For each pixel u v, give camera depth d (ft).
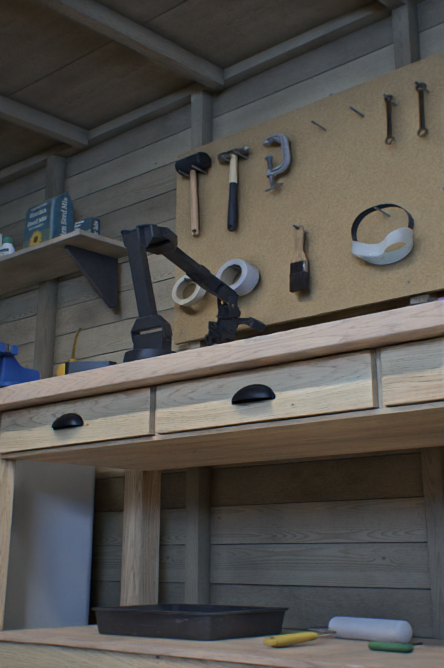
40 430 7.029
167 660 5.681
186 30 8.873
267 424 5.615
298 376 5.486
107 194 10.647
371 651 5.483
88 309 10.360
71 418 6.727
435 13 8.095
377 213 7.699
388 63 8.311
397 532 7.102
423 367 4.934
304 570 7.584
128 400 6.444
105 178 10.748
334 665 4.873
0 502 7.272
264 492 8.057
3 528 7.240
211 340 8.946
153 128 10.372
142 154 10.391
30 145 11.332
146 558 8.196
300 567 7.618
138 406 6.360
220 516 8.325
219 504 8.368
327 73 8.784
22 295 11.303
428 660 5.016
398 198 7.593
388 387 5.049
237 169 8.865
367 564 7.209
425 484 6.864
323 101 8.424
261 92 9.331
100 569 9.199
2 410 7.431
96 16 8.372
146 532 8.263
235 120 9.490
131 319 9.821
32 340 10.933
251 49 9.200
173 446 6.580
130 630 6.524
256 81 9.421
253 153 8.871
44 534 8.337
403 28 8.085
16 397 7.022
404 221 7.497
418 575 6.901
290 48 8.975
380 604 7.052
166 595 8.528
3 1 8.426
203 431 5.957
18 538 8.137
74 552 8.525
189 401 6.043
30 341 10.955
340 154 8.131
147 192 10.165
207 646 5.768
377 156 7.848
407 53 7.986
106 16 8.467
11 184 12.098
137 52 9.256
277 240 8.382
